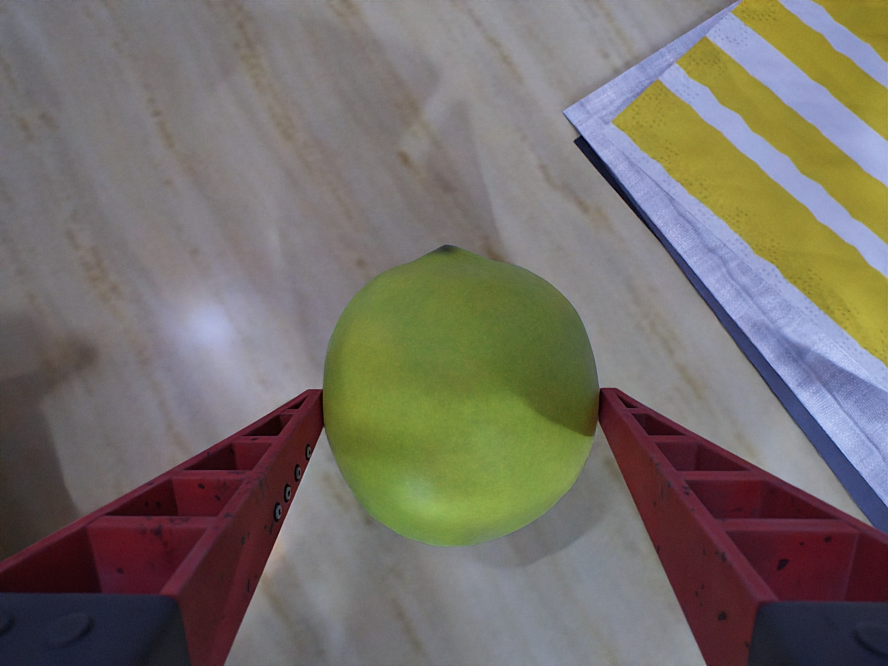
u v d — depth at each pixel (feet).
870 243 0.638
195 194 0.637
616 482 0.587
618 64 0.691
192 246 0.625
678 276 0.637
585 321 0.622
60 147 0.644
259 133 0.656
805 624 0.214
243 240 0.628
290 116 0.662
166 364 0.597
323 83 0.672
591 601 0.563
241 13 0.688
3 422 0.579
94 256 0.618
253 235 0.630
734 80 0.676
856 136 0.666
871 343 0.614
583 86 0.683
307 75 0.674
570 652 0.552
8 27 0.673
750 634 0.232
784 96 0.674
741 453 0.598
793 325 0.618
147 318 0.606
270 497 0.350
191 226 0.629
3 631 0.217
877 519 0.582
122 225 0.627
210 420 0.586
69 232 0.623
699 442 0.371
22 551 0.267
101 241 0.622
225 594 0.282
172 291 0.613
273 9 0.691
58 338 0.599
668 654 0.555
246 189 0.641
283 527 0.567
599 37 0.699
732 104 0.669
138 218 0.629
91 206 0.630
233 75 0.670
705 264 0.629
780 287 0.623
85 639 0.214
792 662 0.204
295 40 0.683
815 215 0.643
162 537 0.288
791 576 0.281
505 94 0.678
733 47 0.686
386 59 0.682
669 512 0.321
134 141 0.648
